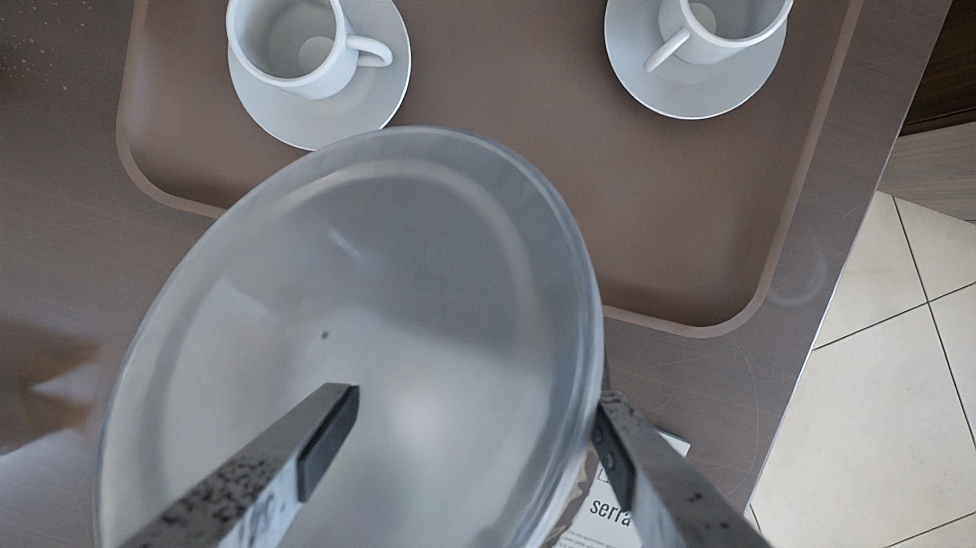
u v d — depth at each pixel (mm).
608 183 297
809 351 316
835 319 1082
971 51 609
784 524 1143
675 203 299
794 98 286
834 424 1113
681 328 290
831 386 1101
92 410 316
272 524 69
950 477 1131
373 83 279
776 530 1145
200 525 58
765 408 320
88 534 327
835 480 1130
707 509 65
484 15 284
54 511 325
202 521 59
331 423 89
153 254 304
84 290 307
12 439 319
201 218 302
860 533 1147
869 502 1138
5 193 299
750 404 319
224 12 283
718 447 323
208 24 284
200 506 62
